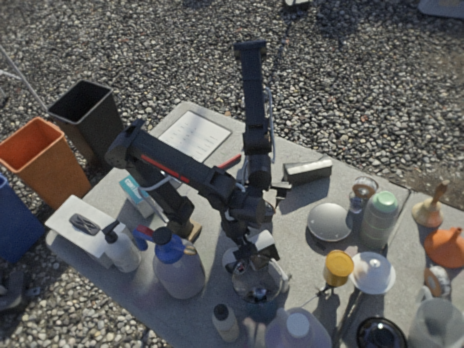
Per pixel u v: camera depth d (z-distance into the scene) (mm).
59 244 1233
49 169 2010
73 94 2244
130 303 1077
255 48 983
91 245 1124
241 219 912
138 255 1132
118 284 1118
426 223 1084
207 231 1183
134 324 1798
